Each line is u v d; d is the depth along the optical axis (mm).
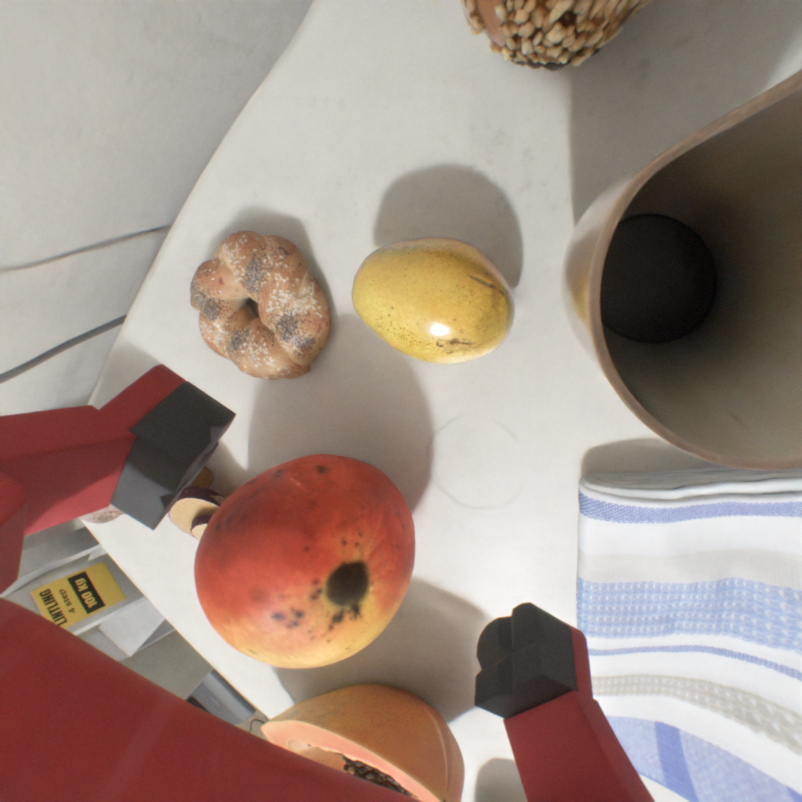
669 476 231
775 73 179
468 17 167
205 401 72
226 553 216
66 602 415
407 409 280
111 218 342
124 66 254
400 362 272
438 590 311
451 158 230
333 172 253
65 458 53
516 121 214
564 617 284
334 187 256
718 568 226
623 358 172
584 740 70
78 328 414
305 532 209
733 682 244
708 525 223
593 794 67
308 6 313
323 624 209
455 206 237
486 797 364
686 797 270
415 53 218
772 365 116
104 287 403
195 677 877
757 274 136
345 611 212
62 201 287
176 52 268
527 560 282
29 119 243
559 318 235
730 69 181
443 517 293
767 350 122
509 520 278
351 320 276
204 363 324
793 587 214
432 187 238
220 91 320
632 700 270
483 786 361
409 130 233
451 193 236
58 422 53
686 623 243
